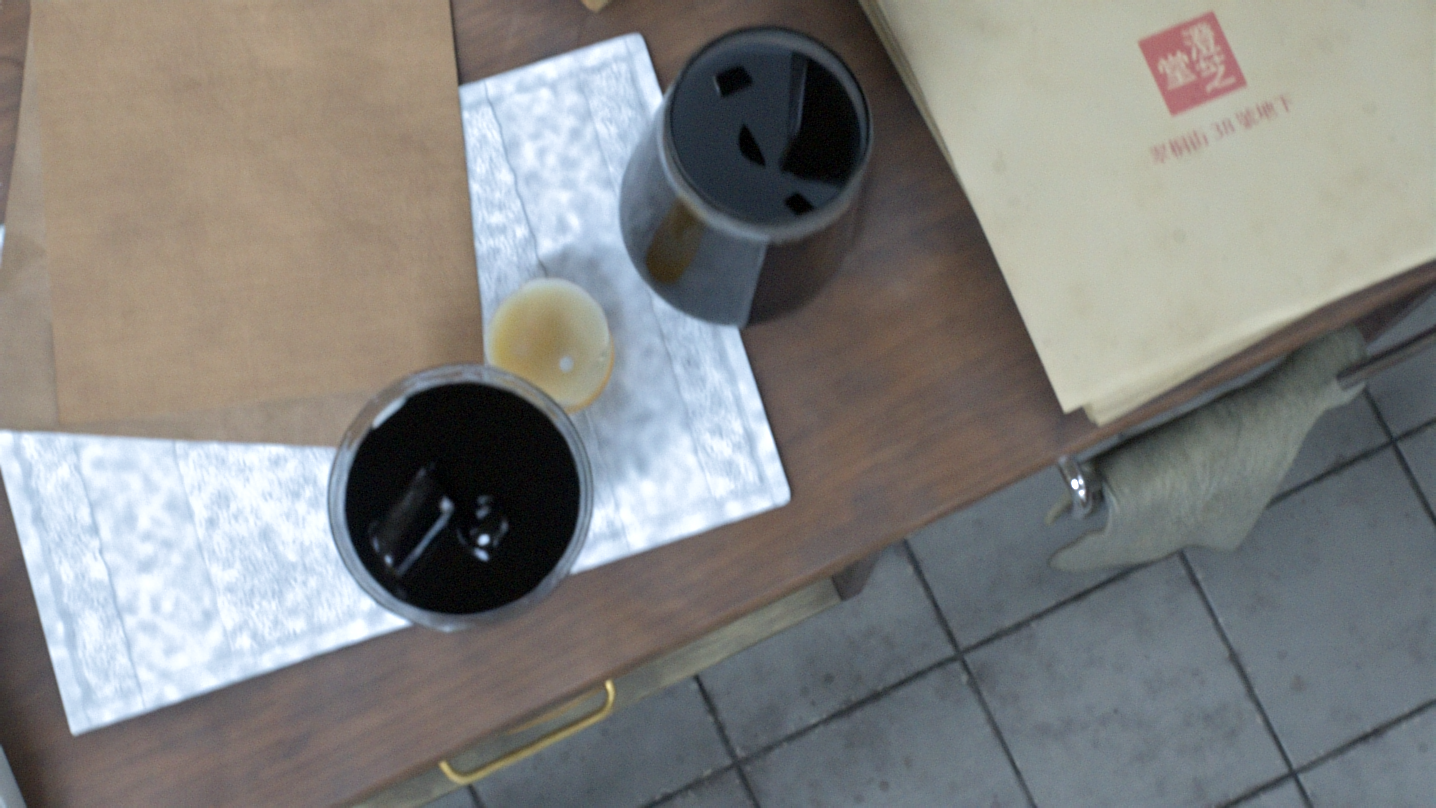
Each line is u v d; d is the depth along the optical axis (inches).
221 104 43.49
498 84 43.62
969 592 76.17
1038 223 42.54
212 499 42.13
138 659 41.60
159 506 42.10
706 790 74.93
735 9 44.11
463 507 37.85
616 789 74.90
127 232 42.91
